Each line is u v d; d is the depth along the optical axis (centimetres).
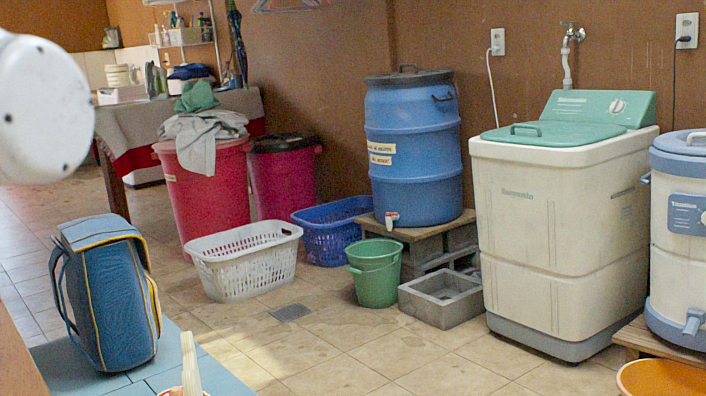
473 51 299.3
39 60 41.6
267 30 451.3
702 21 213.9
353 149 397.7
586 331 219.2
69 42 723.3
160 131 363.4
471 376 225.2
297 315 288.4
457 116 296.9
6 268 395.7
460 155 303.9
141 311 154.9
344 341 259.8
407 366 235.9
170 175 354.6
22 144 40.0
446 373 228.7
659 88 231.0
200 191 351.4
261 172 401.6
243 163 366.2
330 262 341.6
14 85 39.5
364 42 364.6
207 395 140.8
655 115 226.4
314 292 312.5
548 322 224.2
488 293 245.9
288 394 224.9
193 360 116.3
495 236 234.6
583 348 221.0
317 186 443.6
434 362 236.9
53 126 42.7
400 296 279.5
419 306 269.9
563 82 252.5
